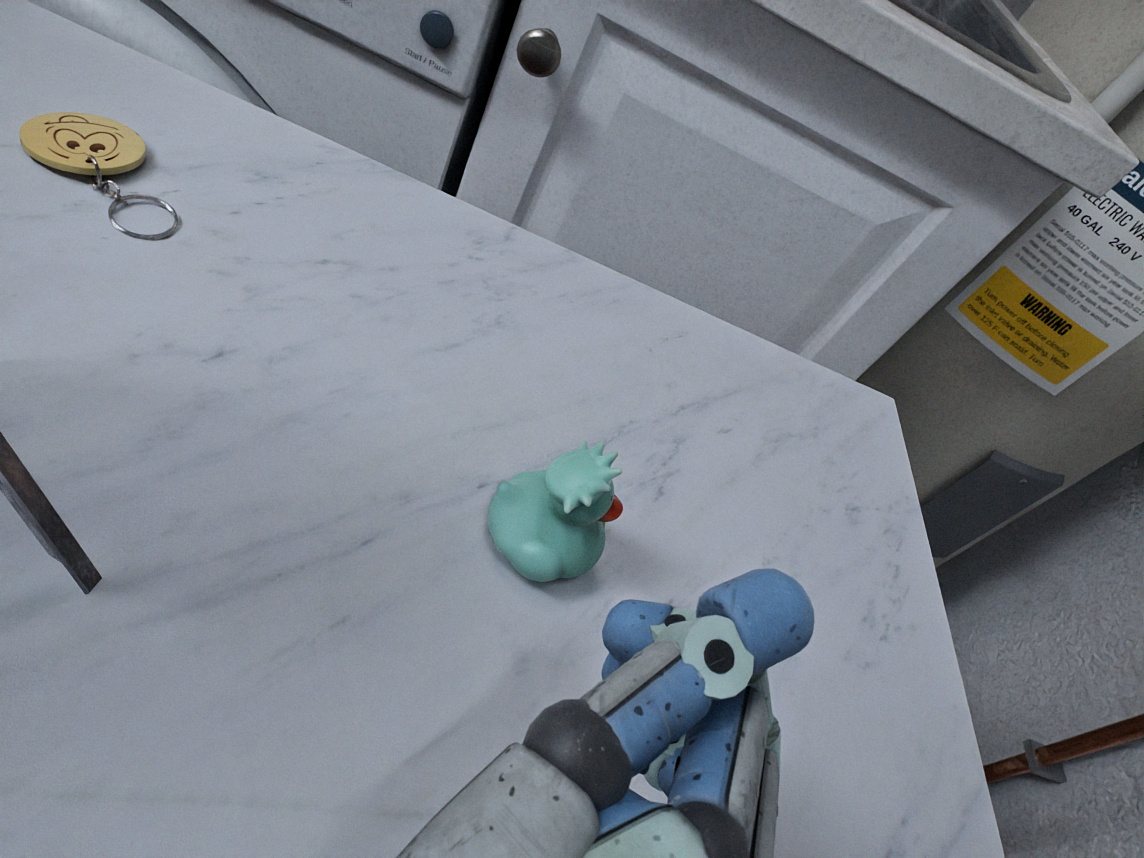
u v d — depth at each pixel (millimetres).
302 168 359
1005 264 733
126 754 185
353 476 262
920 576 356
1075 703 937
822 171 544
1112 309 692
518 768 109
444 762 215
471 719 226
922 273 585
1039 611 1041
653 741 116
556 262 397
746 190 561
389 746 211
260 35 534
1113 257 671
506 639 247
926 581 356
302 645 219
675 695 119
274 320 292
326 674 217
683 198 575
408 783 207
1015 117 468
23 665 188
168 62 524
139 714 192
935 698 310
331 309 308
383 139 576
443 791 210
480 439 297
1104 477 1030
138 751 187
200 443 246
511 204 605
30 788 174
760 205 568
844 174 544
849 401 430
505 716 231
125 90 342
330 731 208
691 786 117
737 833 110
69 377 242
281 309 297
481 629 246
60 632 196
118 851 173
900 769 280
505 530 254
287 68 548
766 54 490
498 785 107
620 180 574
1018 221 541
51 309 255
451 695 228
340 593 234
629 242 612
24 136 292
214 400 259
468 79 524
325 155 373
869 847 254
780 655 130
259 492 244
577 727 113
